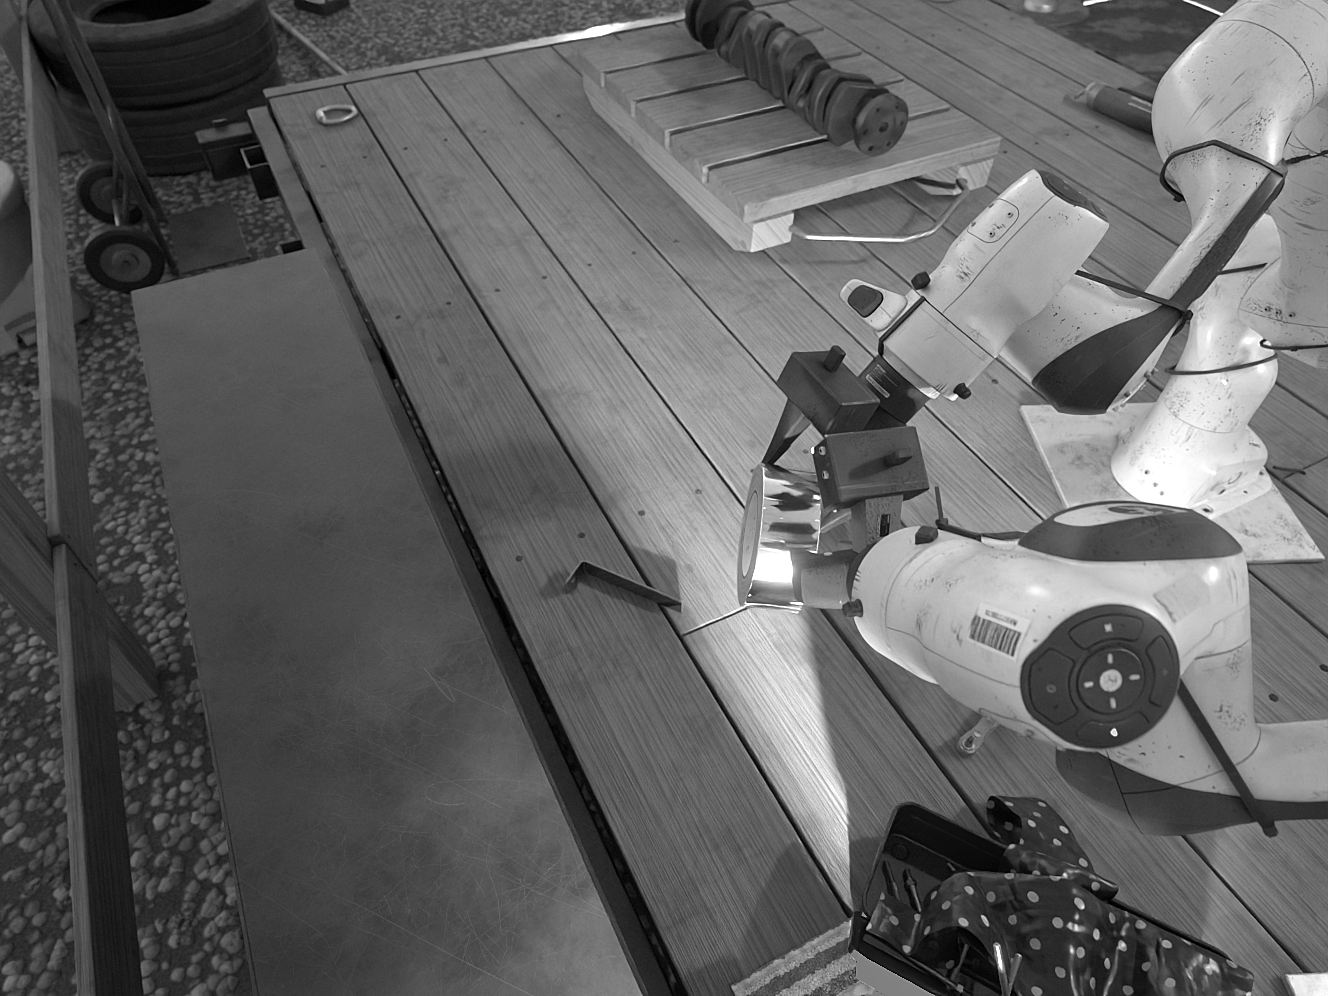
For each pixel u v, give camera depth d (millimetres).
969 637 433
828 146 1744
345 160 1957
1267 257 1028
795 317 1582
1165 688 400
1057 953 785
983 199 1859
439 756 782
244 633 867
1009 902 828
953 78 2261
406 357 1500
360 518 967
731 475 1318
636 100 1887
